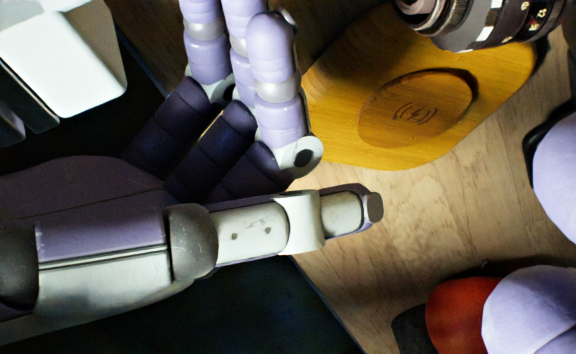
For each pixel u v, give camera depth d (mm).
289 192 341
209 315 2682
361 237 614
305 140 342
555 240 690
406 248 642
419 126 492
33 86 233
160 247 313
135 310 2549
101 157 370
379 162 522
